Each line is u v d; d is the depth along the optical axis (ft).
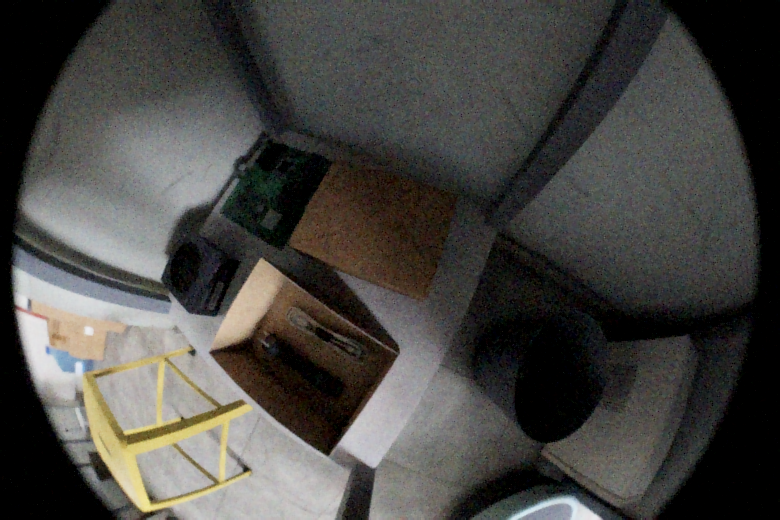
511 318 1.882
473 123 1.090
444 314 1.303
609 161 0.712
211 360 1.226
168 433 0.652
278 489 1.367
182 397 1.644
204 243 1.189
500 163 1.237
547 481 1.050
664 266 0.787
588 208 1.048
